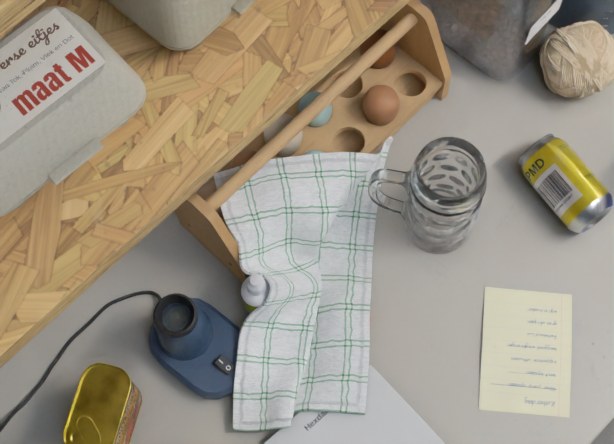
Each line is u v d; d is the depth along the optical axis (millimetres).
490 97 1291
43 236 725
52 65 694
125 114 722
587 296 1190
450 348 1173
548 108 1283
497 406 1145
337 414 1131
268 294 1132
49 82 689
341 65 1264
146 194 734
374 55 1161
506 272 1204
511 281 1200
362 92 1249
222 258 1194
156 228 1242
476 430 1137
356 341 1160
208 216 1084
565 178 1177
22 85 689
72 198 735
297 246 1188
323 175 1173
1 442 1150
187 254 1228
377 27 795
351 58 1267
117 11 794
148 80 769
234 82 766
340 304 1174
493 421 1140
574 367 1159
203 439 1144
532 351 1164
